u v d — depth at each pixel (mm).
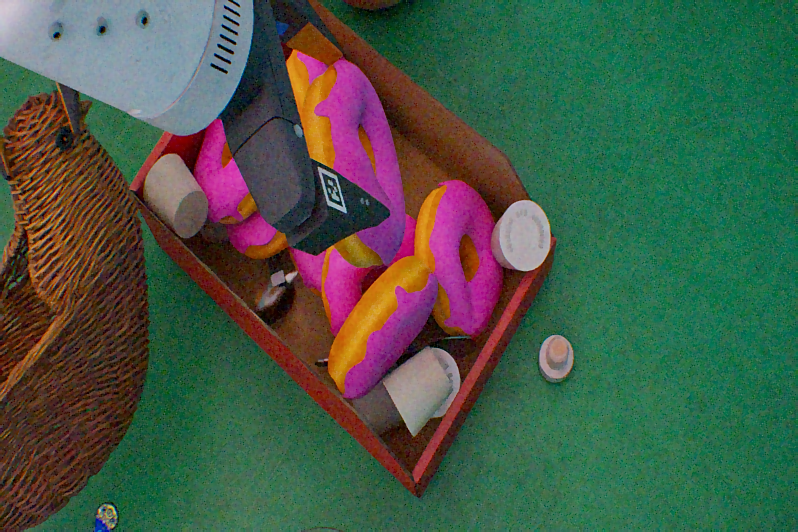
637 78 957
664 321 895
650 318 897
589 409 879
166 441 892
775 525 842
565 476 866
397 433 881
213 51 462
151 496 880
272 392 899
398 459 808
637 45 966
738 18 969
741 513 847
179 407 899
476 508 863
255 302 910
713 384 878
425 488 866
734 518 846
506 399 886
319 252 548
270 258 919
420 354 818
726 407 872
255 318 808
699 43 964
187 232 844
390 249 637
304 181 513
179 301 925
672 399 877
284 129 512
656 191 927
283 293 917
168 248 903
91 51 415
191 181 839
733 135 937
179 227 835
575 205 928
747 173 927
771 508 846
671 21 972
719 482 855
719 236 913
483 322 857
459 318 837
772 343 884
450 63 971
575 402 882
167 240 869
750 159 930
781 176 924
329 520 867
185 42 448
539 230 843
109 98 450
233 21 470
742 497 850
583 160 938
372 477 875
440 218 828
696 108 946
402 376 810
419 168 942
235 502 875
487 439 878
